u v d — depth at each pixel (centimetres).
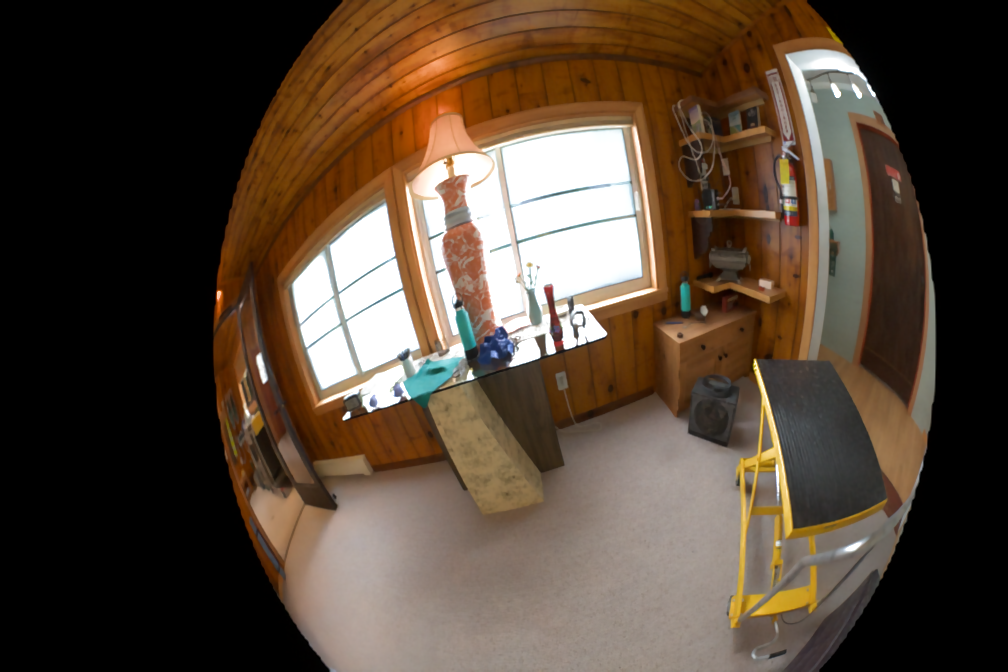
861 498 18.3
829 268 132.9
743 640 37.3
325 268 108.6
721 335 145.4
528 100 108.7
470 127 105.5
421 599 72.0
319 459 137.3
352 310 129.0
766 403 65.1
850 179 73.3
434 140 84.5
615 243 158.5
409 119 92.7
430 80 81.0
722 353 150.5
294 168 45.8
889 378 62.5
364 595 59.3
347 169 87.1
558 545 102.8
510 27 69.0
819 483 32.4
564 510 120.5
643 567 84.2
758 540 70.9
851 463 28.1
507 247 147.8
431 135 86.5
